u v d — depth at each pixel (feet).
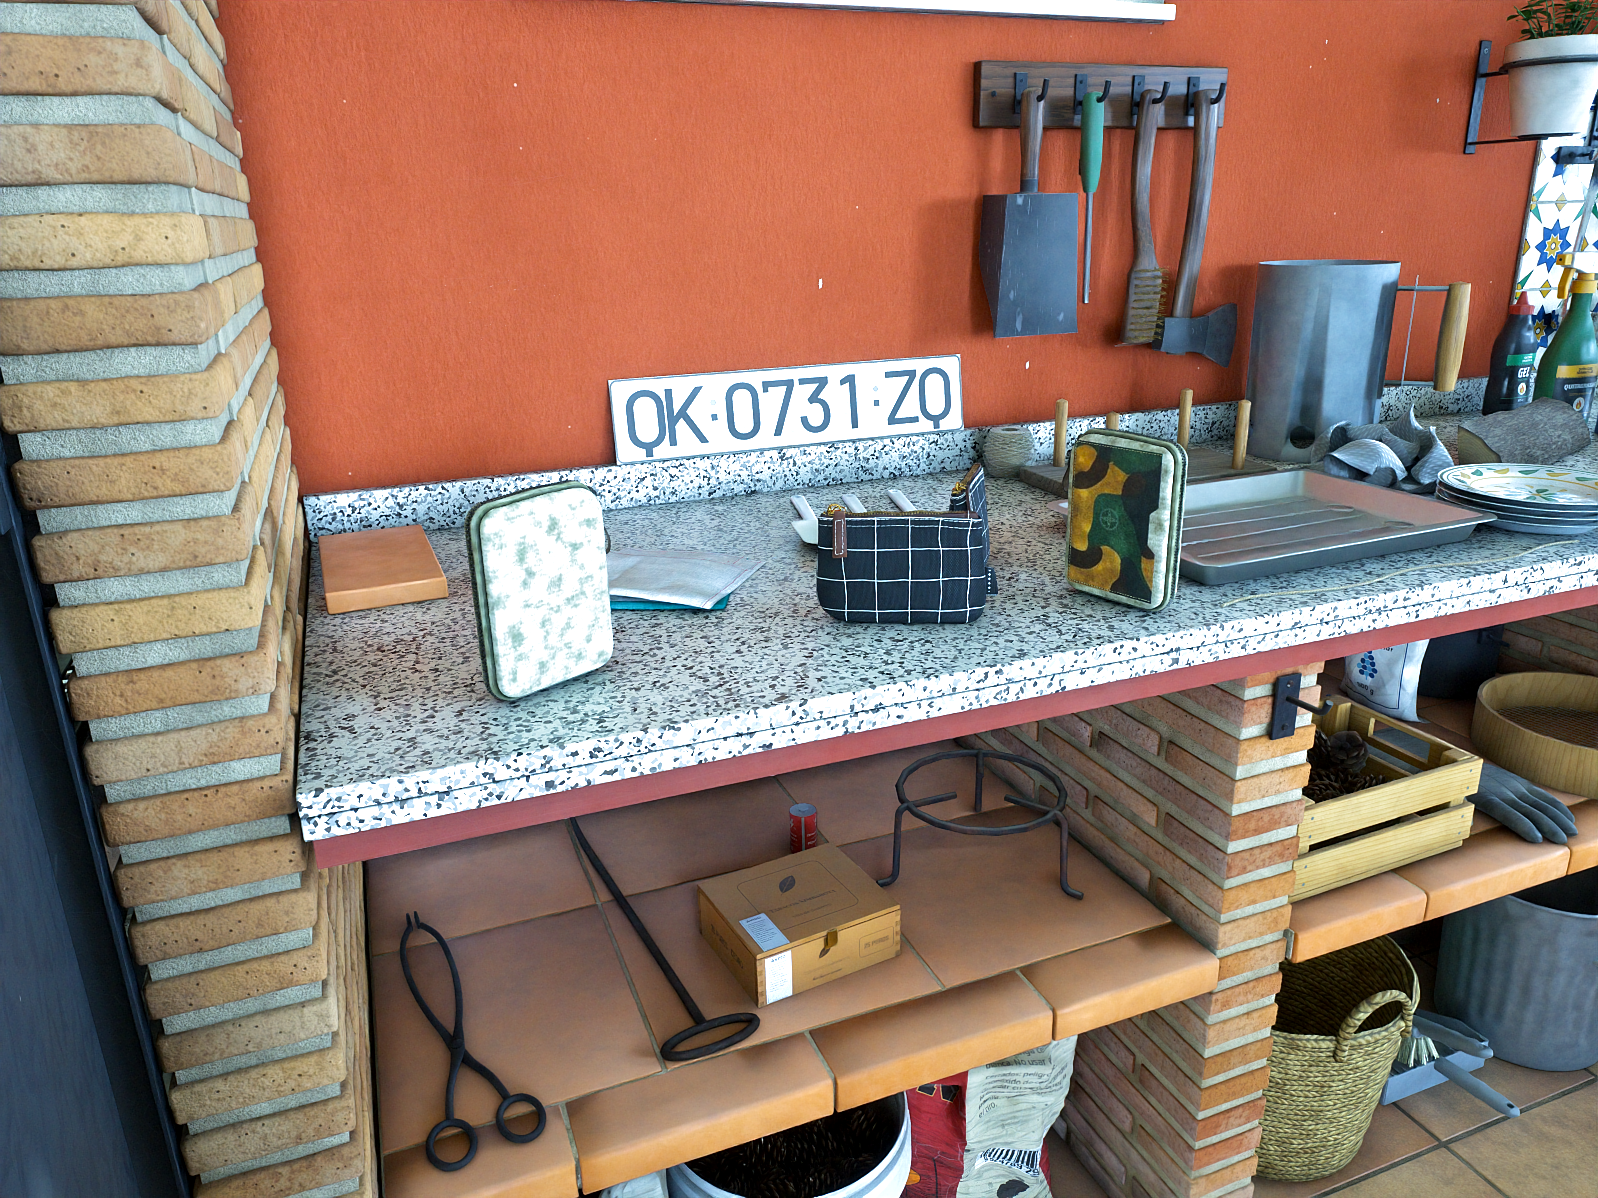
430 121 4.095
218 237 2.621
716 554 3.967
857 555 3.262
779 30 4.460
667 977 3.955
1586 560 3.792
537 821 2.670
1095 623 3.281
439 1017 3.811
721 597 3.530
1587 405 5.871
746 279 4.699
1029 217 4.789
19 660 2.219
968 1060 3.678
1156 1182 4.603
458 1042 3.637
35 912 1.905
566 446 4.620
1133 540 3.299
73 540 2.163
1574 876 6.014
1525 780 4.985
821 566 3.305
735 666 3.032
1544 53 5.303
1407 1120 5.368
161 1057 2.527
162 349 2.147
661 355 4.658
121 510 2.200
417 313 4.265
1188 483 4.488
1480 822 4.845
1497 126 5.973
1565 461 5.145
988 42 4.795
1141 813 4.347
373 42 3.958
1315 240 5.742
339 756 2.572
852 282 4.877
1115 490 3.311
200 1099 2.585
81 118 1.999
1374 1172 5.091
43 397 2.081
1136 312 5.196
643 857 4.736
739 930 3.879
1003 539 4.141
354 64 3.956
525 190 4.282
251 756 2.410
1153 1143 4.584
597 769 2.648
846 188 4.747
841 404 4.991
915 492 4.868
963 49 4.763
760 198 4.624
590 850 4.743
